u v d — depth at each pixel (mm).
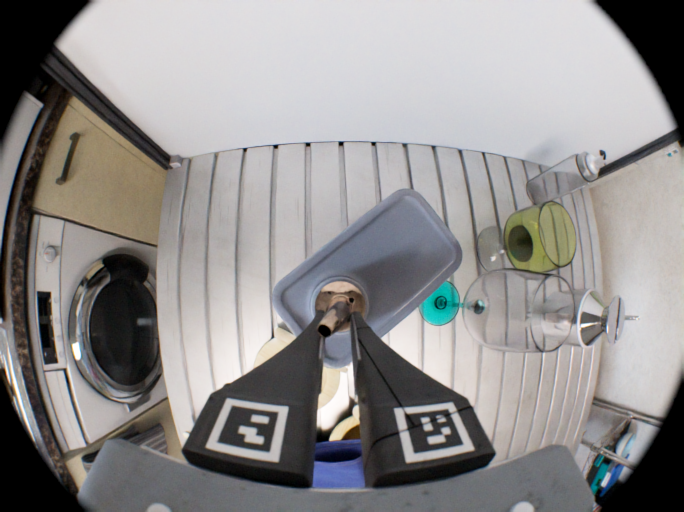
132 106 214
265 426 52
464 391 360
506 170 413
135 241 698
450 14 143
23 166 195
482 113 298
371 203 389
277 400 61
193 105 256
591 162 240
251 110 295
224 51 182
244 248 371
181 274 361
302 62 220
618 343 605
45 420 169
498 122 312
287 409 58
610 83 137
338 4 144
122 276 556
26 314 222
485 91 249
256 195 382
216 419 51
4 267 168
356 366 91
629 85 116
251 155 390
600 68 126
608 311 228
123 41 114
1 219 158
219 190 380
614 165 320
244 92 256
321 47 199
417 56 209
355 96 285
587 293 289
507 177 411
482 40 167
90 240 452
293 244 376
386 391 68
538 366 370
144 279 660
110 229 540
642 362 435
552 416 357
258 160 389
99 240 490
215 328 355
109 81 154
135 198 659
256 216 378
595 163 238
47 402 209
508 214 401
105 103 178
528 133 323
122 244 598
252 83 242
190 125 297
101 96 165
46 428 160
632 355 504
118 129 227
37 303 256
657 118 125
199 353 348
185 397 336
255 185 384
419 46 194
